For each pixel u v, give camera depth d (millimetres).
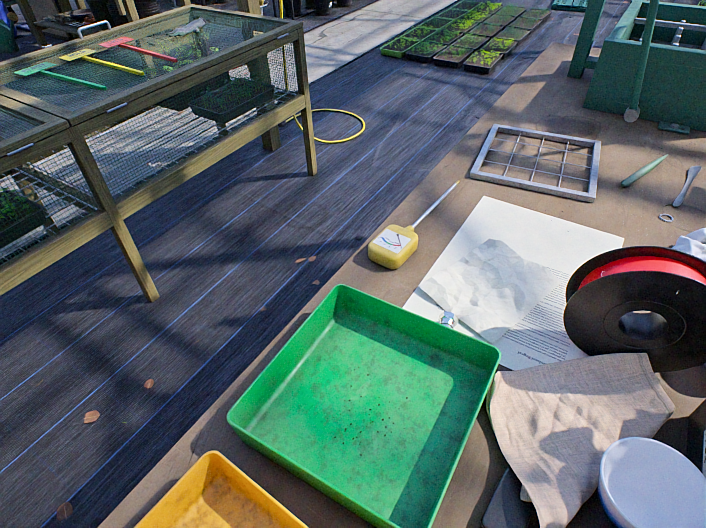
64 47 1820
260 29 1939
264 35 1835
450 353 552
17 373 1572
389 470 455
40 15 4511
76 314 1771
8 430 1414
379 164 2551
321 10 4890
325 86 3426
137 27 2020
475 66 3525
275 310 1755
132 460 1333
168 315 1753
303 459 466
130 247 1623
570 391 510
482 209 784
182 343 1650
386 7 5114
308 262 1957
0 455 1354
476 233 736
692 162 881
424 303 625
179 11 2192
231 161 2622
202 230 2145
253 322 1714
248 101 1893
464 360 545
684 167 868
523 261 671
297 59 2064
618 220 752
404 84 3412
